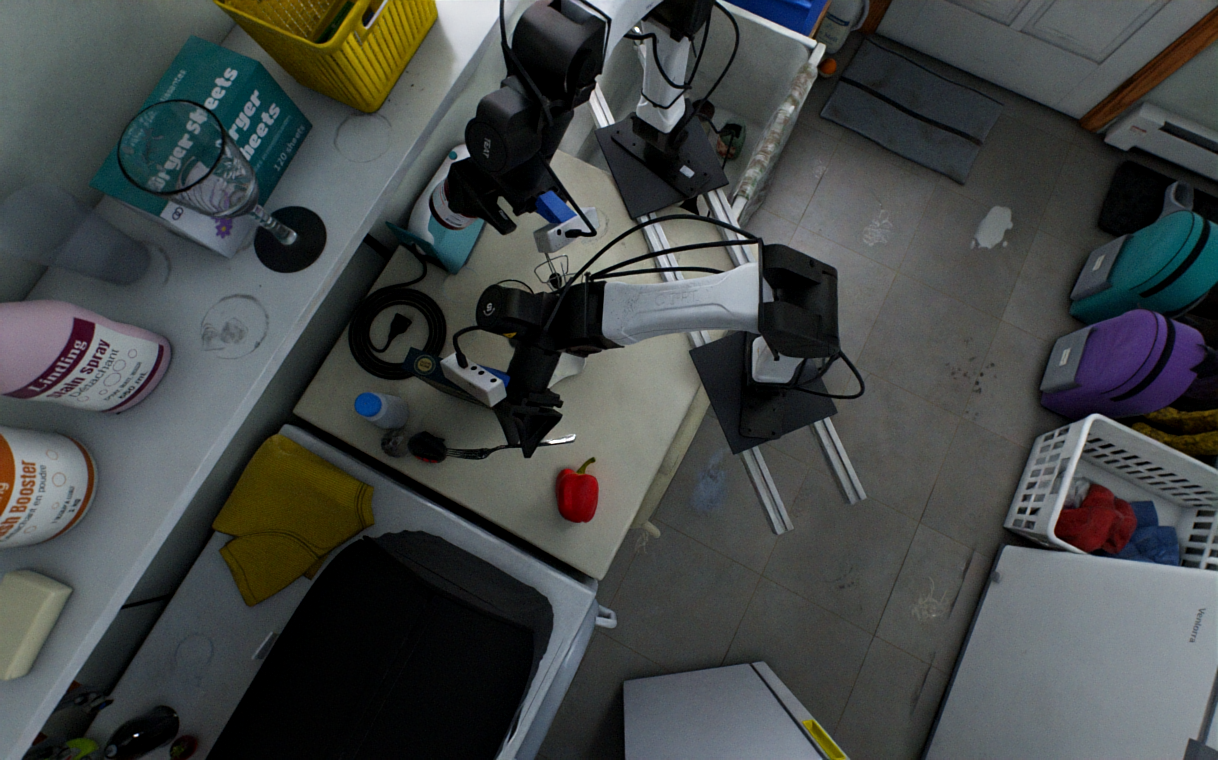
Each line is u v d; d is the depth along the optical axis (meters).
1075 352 1.890
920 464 1.984
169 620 0.957
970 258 2.139
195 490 0.564
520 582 0.926
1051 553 1.678
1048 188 2.198
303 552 0.964
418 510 0.995
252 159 0.573
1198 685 1.141
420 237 0.977
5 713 0.510
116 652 0.968
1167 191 2.161
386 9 0.568
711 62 1.502
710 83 1.567
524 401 0.704
